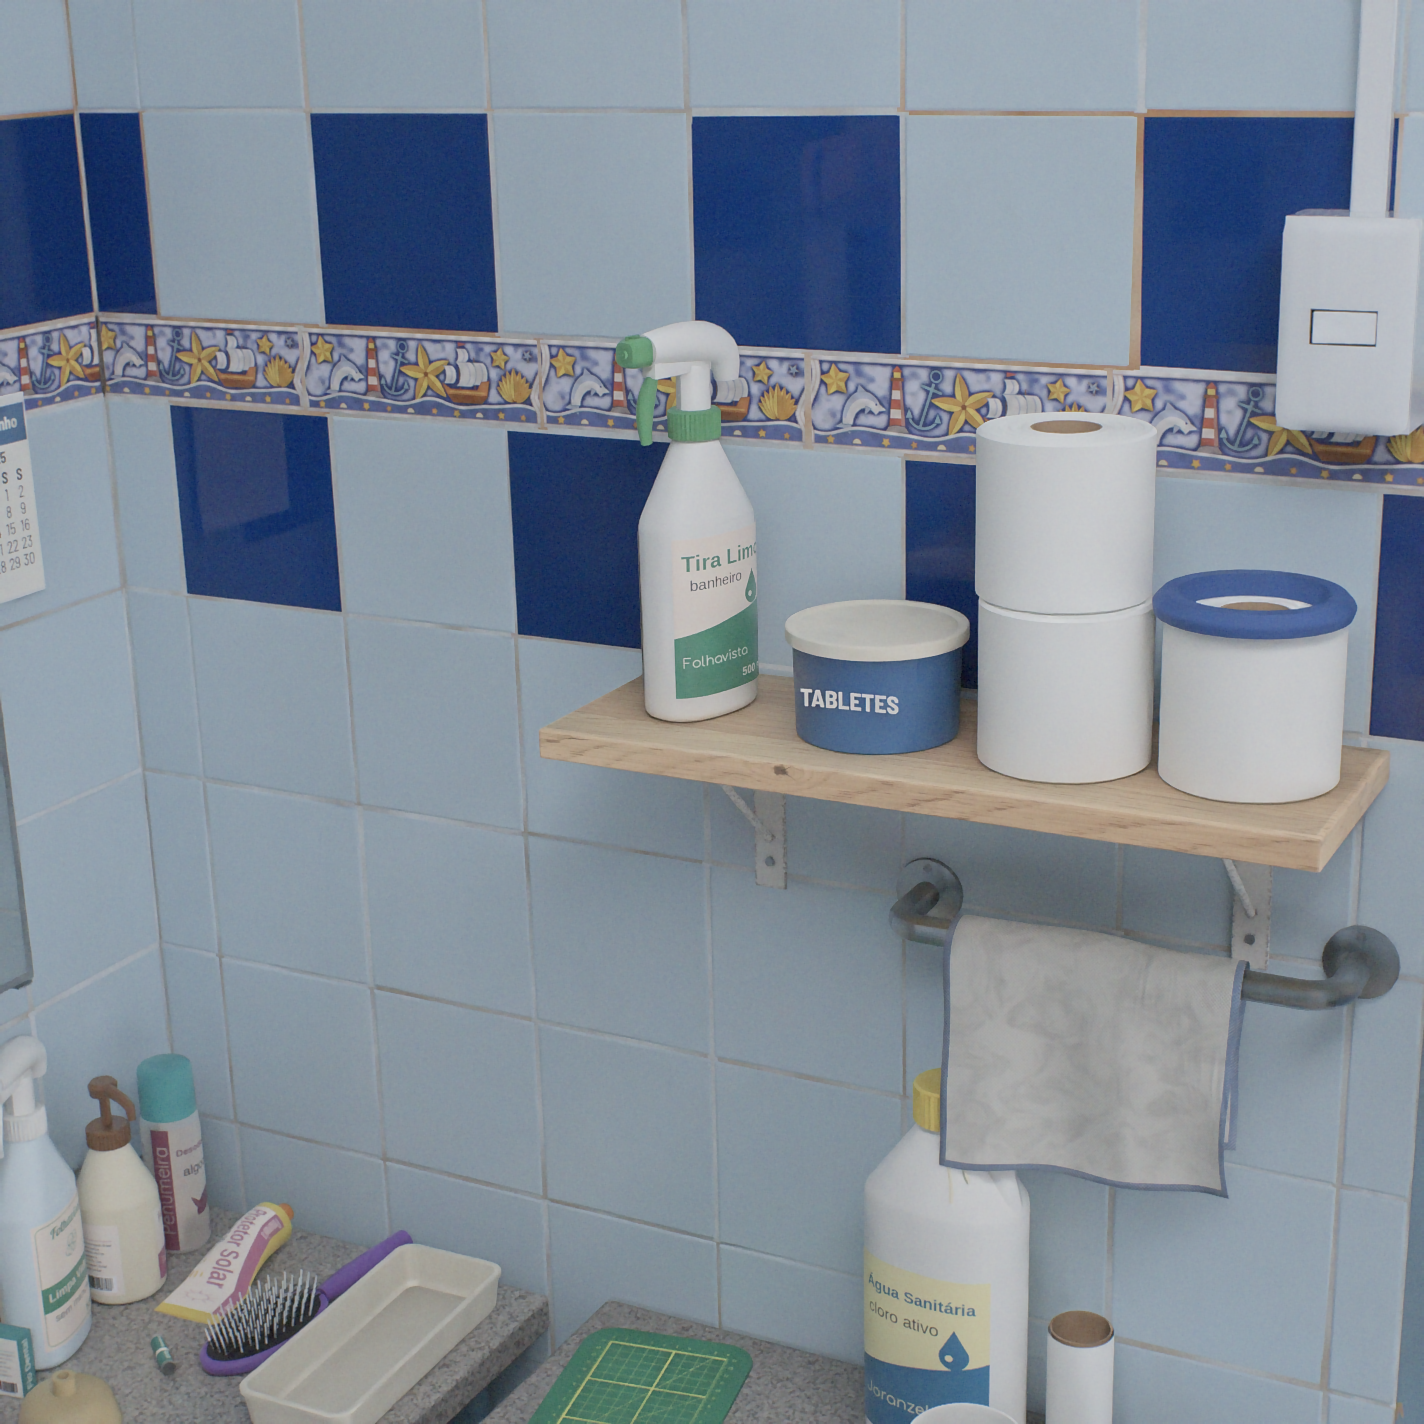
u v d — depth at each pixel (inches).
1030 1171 63.98
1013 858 61.60
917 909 61.40
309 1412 64.34
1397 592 54.94
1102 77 54.87
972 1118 60.10
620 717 60.08
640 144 60.97
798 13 57.96
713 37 59.20
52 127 68.60
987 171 56.81
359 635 69.77
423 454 66.88
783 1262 68.79
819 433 60.86
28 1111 67.75
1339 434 54.57
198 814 74.80
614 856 67.61
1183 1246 62.41
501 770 68.67
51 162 68.73
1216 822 51.60
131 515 72.71
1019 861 61.54
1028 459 52.57
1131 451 52.61
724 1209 69.26
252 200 67.25
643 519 58.42
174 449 71.15
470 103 63.02
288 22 65.02
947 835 62.33
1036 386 57.72
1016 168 56.45
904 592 60.99
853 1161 66.64
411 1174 74.77
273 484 69.73
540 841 68.71
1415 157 52.10
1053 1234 64.20
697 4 59.15
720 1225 69.49
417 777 70.22
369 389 67.14
